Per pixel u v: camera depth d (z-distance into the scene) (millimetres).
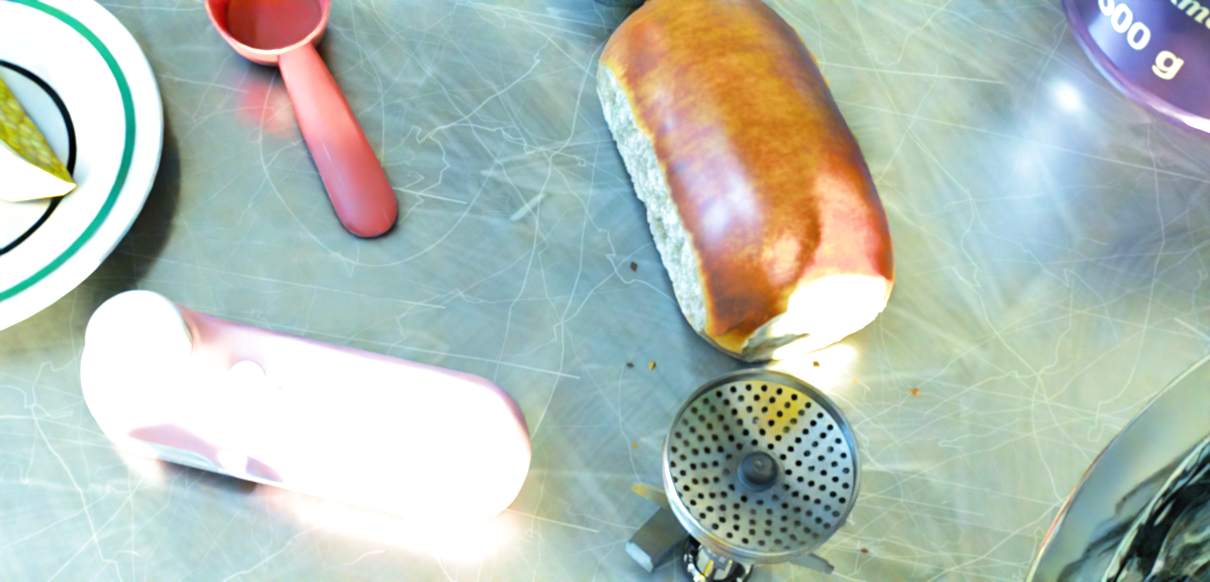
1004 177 495
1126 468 302
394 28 511
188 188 476
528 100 500
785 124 432
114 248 464
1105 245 484
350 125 473
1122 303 474
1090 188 495
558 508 431
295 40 502
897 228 483
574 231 476
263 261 465
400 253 469
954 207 488
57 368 443
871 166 494
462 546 424
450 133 491
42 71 486
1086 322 470
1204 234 489
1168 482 303
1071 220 488
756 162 426
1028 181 495
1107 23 505
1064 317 471
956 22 526
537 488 433
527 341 456
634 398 449
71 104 481
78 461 430
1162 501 306
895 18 525
